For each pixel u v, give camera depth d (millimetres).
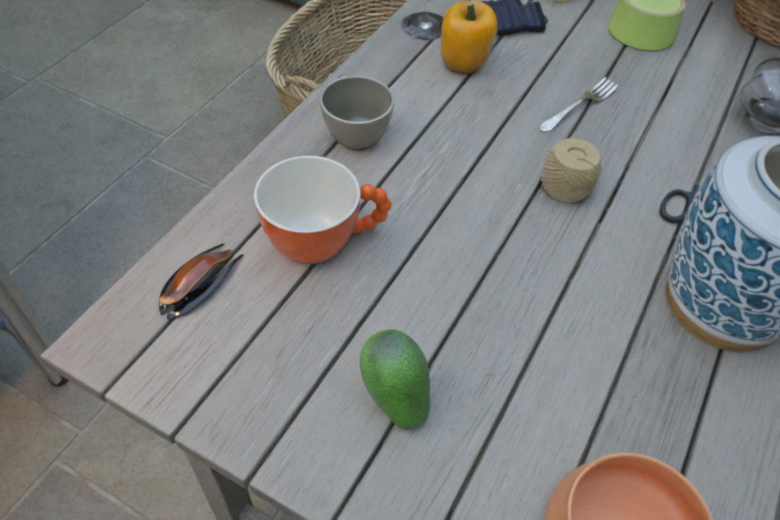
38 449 1411
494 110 974
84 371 698
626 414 693
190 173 1908
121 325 732
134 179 1886
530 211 858
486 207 859
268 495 629
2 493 1354
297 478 639
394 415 651
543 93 1002
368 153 910
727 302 673
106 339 721
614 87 1005
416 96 986
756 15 1081
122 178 1891
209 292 750
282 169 778
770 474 661
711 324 713
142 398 682
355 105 928
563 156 836
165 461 1407
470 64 991
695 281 695
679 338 751
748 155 654
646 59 1063
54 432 1435
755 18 1087
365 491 634
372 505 627
